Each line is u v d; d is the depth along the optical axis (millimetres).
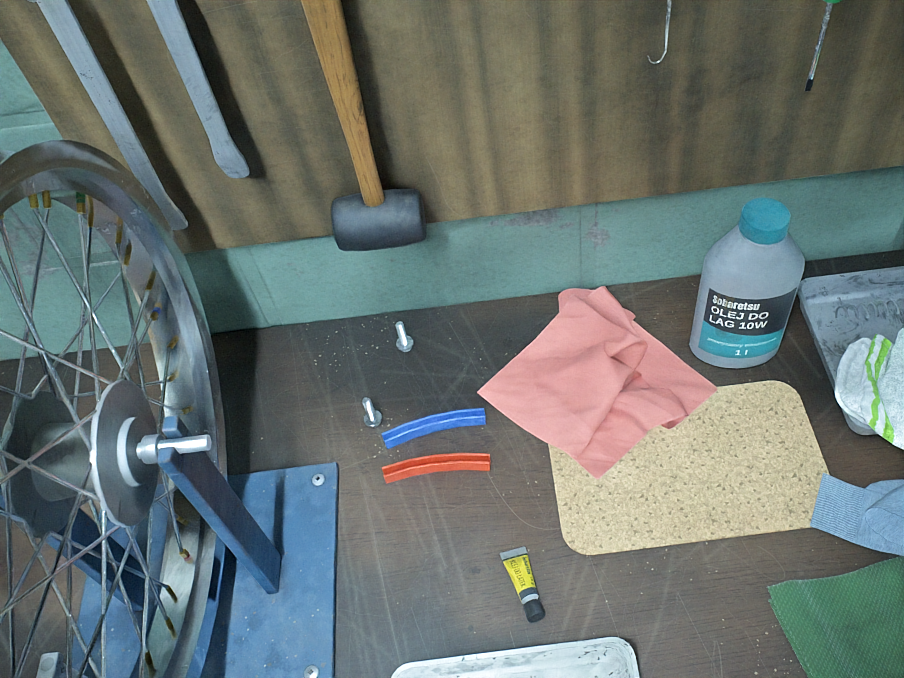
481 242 1015
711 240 1055
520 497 922
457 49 779
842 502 888
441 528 906
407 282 1058
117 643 845
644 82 830
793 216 1036
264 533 843
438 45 773
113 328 1068
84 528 766
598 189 938
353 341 1068
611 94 837
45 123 820
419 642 835
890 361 966
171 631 762
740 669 799
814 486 903
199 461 693
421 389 1017
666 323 1052
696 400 976
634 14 769
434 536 901
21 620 876
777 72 837
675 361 1015
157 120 806
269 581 840
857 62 838
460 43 774
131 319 735
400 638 838
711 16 779
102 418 622
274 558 864
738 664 802
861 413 899
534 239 1020
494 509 916
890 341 1012
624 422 962
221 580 877
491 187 919
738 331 942
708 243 1059
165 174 859
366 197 842
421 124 842
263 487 940
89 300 660
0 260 564
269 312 1078
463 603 855
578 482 925
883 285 1053
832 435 943
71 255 960
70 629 635
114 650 841
